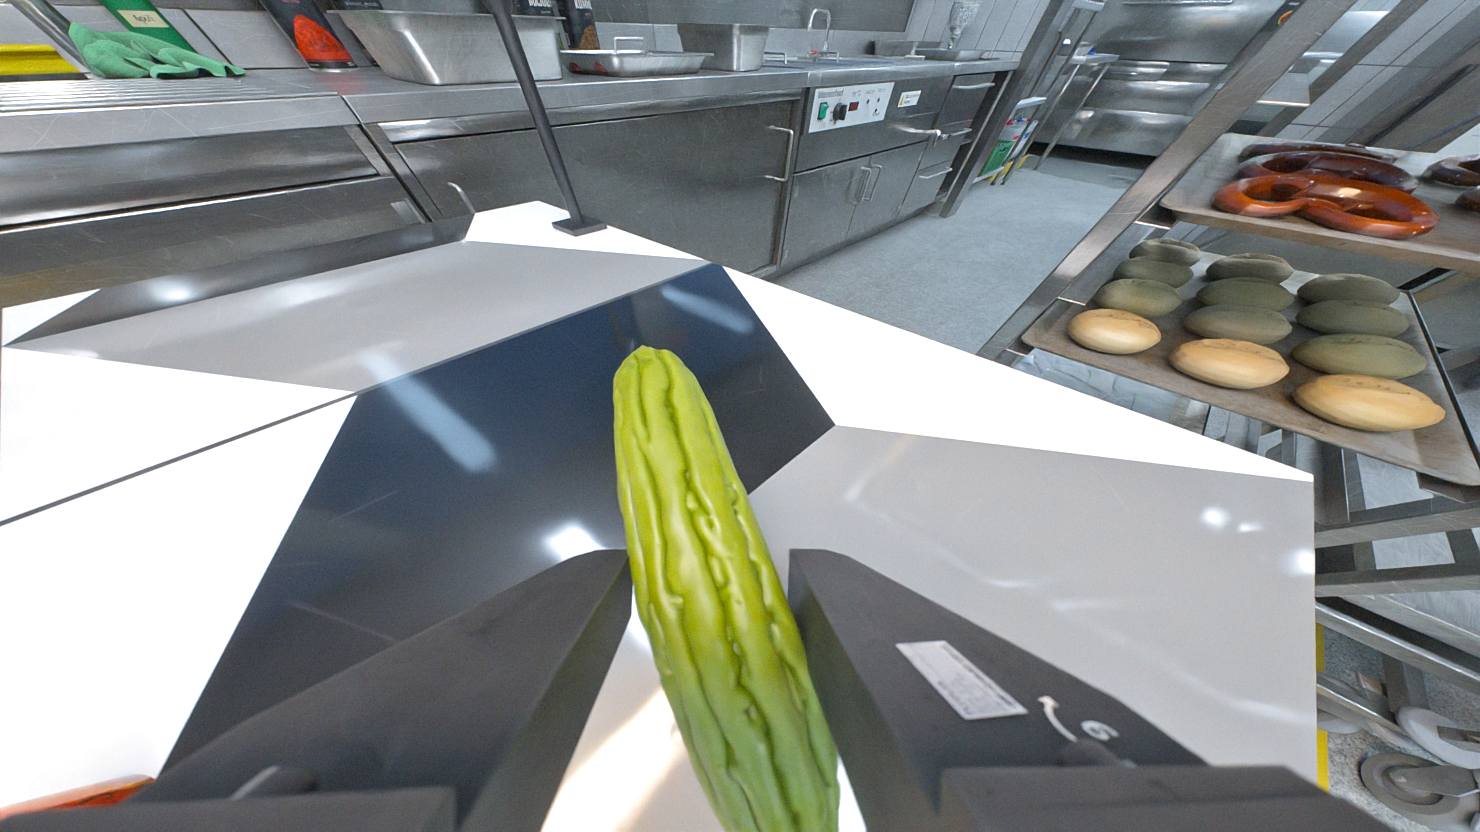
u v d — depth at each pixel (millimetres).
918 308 1743
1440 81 1015
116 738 163
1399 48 1351
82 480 253
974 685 52
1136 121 3451
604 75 859
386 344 366
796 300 440
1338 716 632
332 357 350
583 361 352
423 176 686
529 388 325
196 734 164
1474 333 1260
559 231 576
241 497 246
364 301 422
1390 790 616
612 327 393
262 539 226
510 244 539
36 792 151
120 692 174
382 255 506
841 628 66
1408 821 614
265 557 219
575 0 1002
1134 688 182
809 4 1602
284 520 235
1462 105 1019
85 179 481
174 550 221
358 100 573
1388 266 1268
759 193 1321
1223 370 418
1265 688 183
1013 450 285
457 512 241
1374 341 439
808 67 1134
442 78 658
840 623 68
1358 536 394
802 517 243
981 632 66
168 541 224
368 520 236
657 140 932
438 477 259
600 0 1147
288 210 601
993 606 207
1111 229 345
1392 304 572
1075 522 244
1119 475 271
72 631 191
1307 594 214
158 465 262
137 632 191
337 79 711
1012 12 1813
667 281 467
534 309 416
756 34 964
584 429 293
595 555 99
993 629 199
